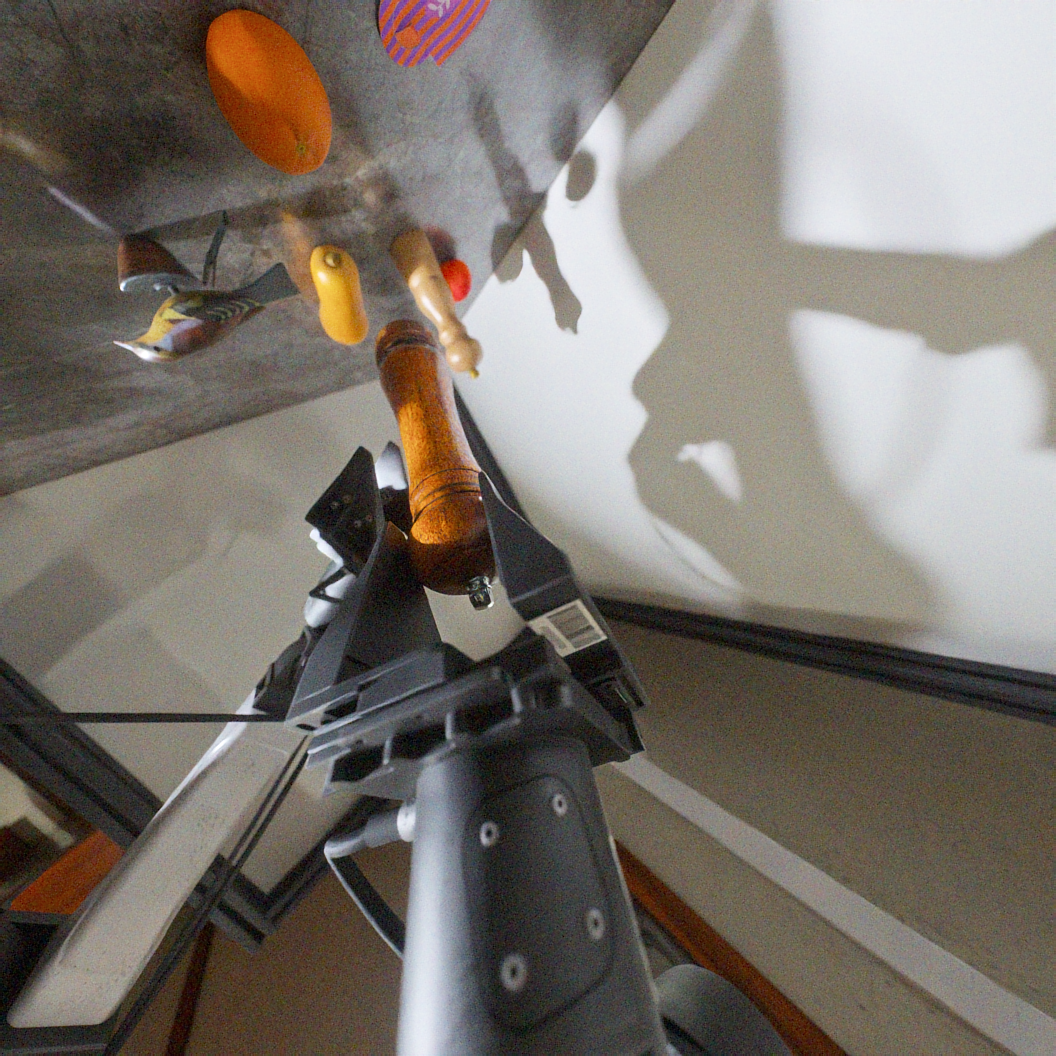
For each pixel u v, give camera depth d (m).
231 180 0.243
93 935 0.209
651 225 0.383
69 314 0.273
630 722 0.125
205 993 0.799
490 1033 0.054
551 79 0.298
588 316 0.495
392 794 0.100
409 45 0.221
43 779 0.426
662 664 0.999
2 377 0.294
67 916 0.241
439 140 0.297
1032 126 0.215
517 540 0.103
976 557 0.338
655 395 0.486
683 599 0.666
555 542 0.895
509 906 0.064
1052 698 0.328
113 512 0.509
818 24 0.248
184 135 0.207
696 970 0.110
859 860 0.504
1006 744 0.535
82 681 0.476
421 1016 0.060
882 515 0.373
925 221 0.259
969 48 0.216
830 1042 0.392
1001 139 0.224
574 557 0.868
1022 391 0.269
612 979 0.061
